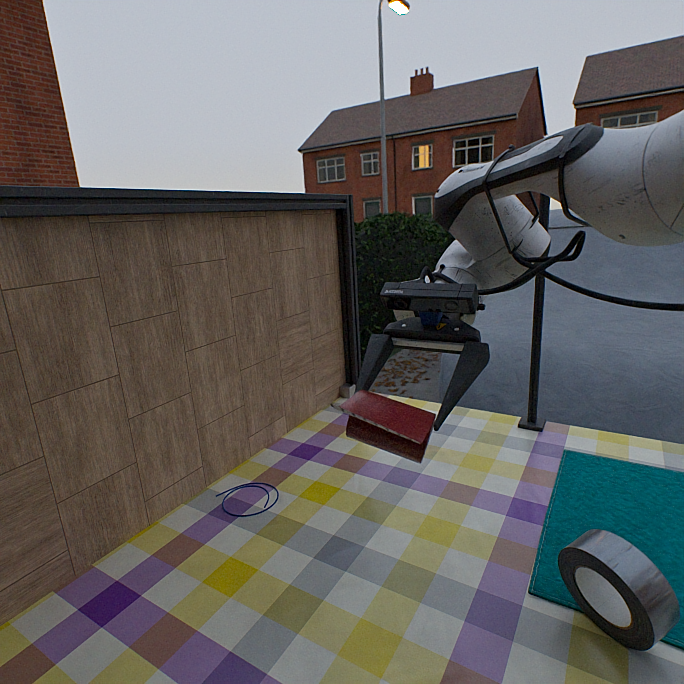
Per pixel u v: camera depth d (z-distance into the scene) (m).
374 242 4.076
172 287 0.867
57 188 0.641
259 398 1.112
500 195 0.535
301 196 1.118
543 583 0.677
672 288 2.165
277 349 1.154
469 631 0.612
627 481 0.912
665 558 0.711
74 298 0.713
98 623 0.660
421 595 0.674
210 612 0.667
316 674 0.566
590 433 1.120
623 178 0.399
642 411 1.545
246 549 0.792
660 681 0.534
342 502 0.907
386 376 3.955
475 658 0.574
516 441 1.103
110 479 0.793
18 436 0.662
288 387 1.208
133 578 0.741
